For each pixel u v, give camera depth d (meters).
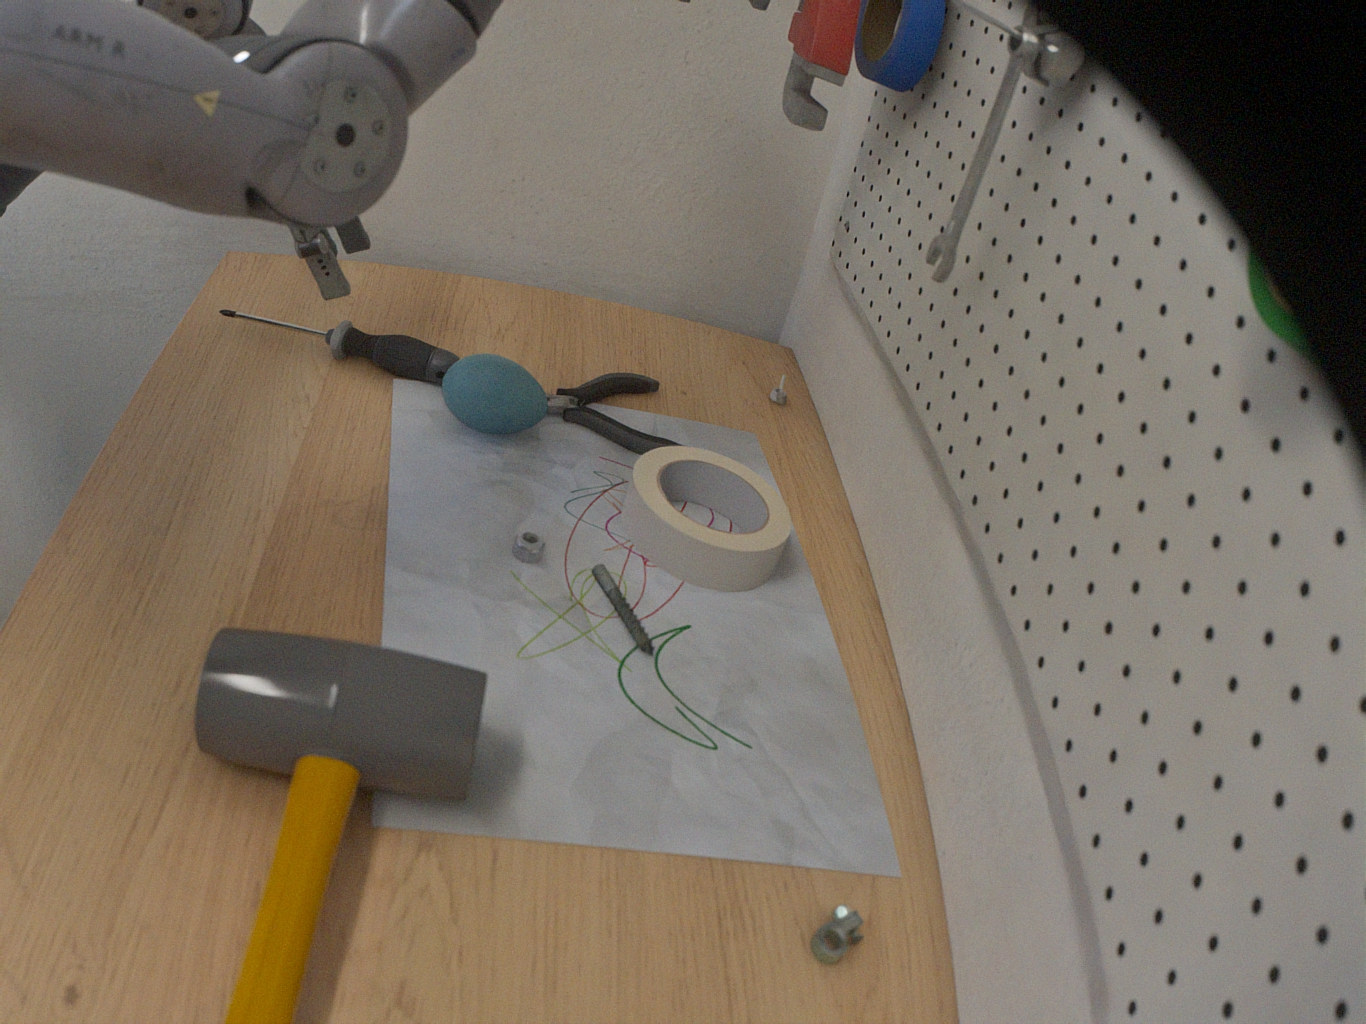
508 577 0.596
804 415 0.732
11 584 1.381
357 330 0.709
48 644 0.562
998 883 0.430
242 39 0.329
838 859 0.496
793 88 0.485
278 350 0.737
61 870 0.485
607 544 0.617
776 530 0.582
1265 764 0.217
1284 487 0.194
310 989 0.456
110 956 0.462
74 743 0.525
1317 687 0.188
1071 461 0.338
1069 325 0.322
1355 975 0.166
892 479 0.589
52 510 1.249
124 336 1.004
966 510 0.447
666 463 0.612
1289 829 0.203
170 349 0.738
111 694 0.543
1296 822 0.200
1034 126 0.307
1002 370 0.394
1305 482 0.182
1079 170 0.280
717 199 0.731
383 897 0.480
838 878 0.490
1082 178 0.279
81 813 0.503
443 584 0.590
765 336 0.844
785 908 0.481
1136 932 0.287
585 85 0.667
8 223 0.885
